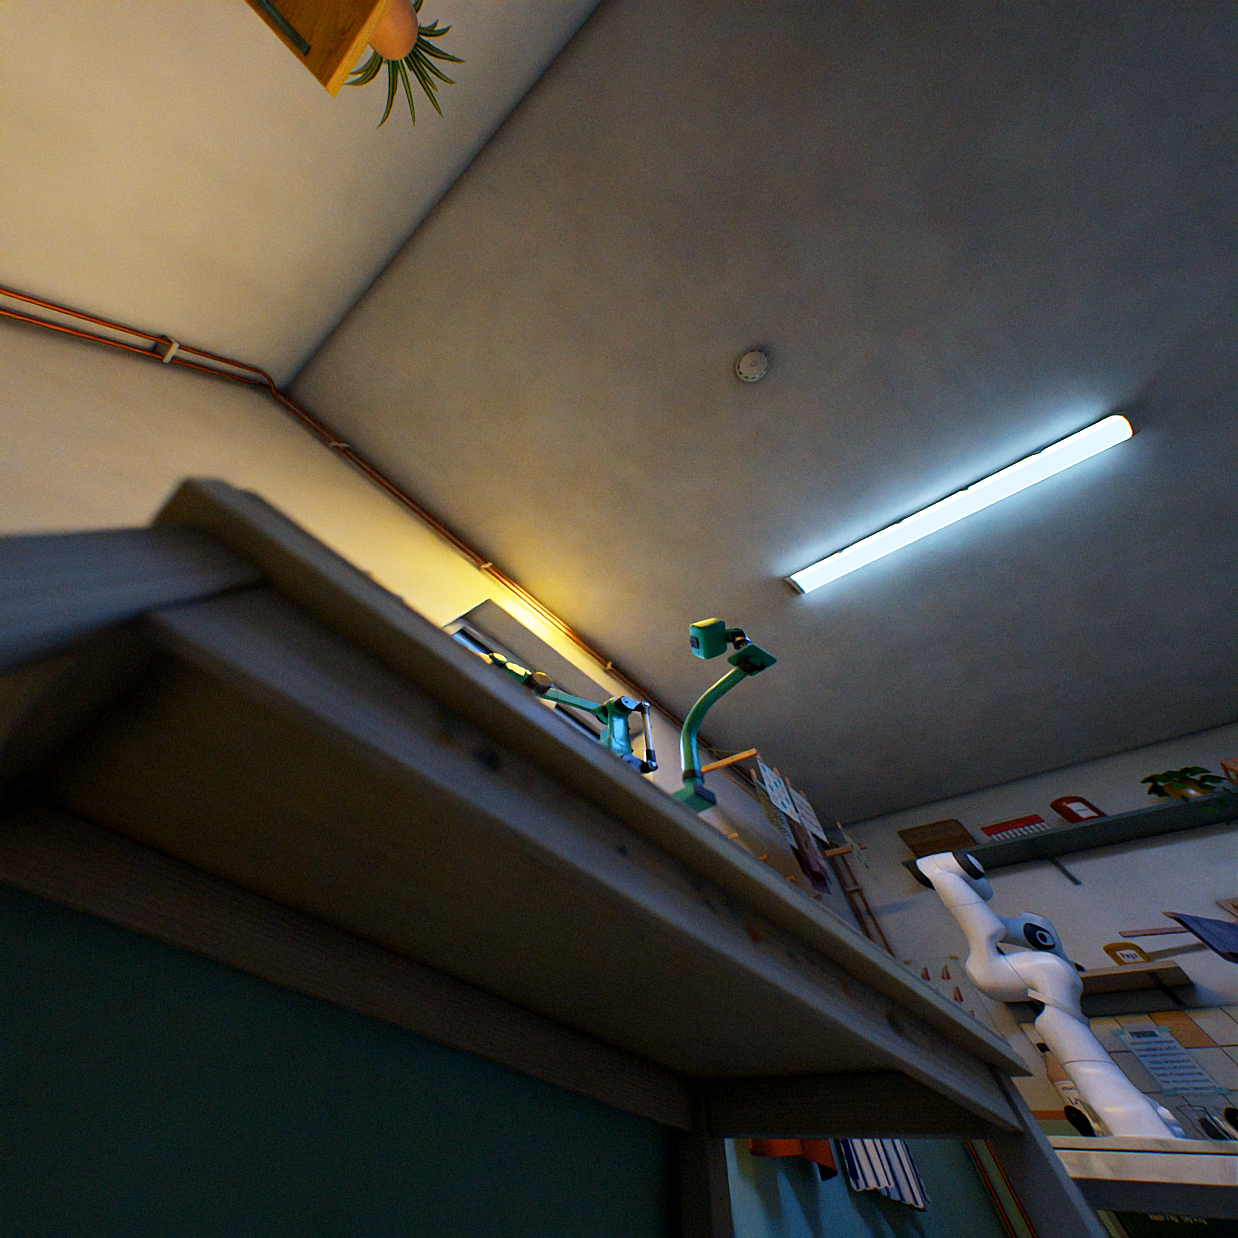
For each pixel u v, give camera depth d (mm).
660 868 359
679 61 1060
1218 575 1601
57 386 872
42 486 713
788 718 2176
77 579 185
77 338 1006
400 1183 472
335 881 477
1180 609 1684
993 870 1972
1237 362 1268
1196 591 1641
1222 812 1655
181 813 429
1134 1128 775
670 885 353
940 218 1165
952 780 2304
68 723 318
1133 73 1006
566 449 1577
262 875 486
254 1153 419
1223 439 1373
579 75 1088
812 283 1262
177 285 1039
